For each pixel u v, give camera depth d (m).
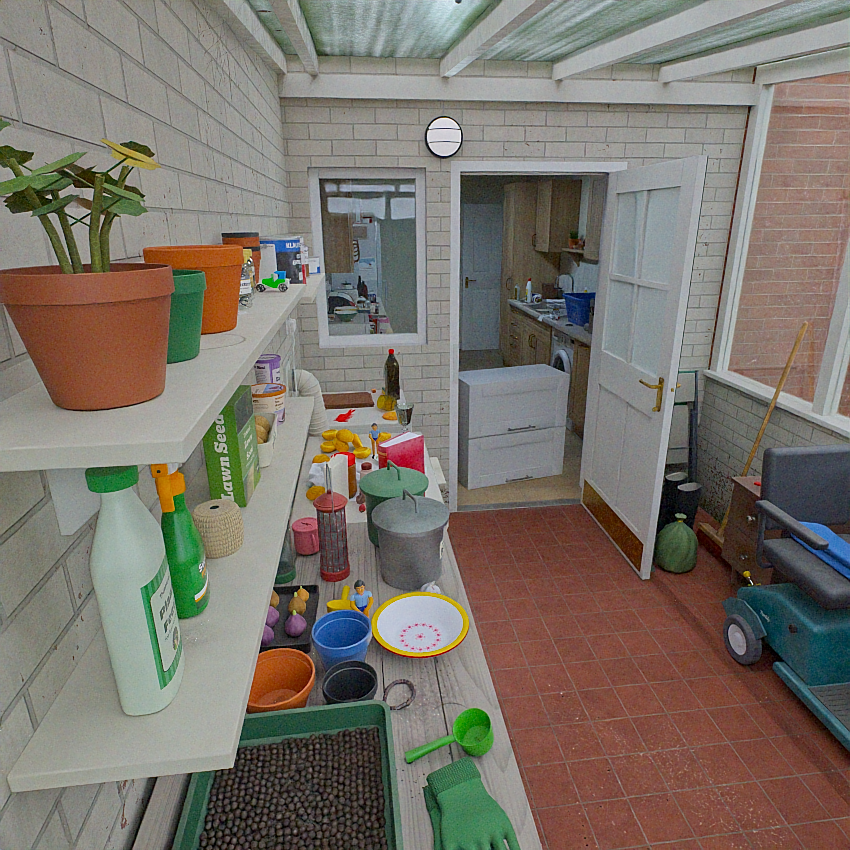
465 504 3.829
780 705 2.230
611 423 3.316
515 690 2.309
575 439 4.954
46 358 0.488
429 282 3.236
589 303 4.845
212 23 1.488
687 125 3.135
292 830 0.846
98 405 0.510
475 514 3.697
